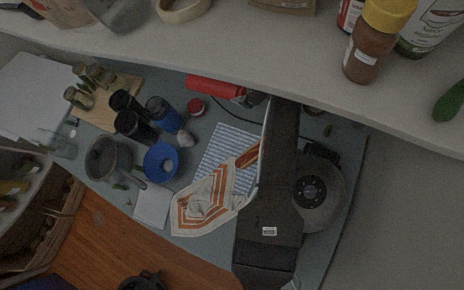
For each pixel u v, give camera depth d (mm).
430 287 221
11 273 1493
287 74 245
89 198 1693
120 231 1561
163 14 283
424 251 244
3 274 1480
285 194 256
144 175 765
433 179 274
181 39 288
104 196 763
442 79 215
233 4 298
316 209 549
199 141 773
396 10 132
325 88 233
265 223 251
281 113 288
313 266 595
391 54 236
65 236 1613
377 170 544
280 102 293
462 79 194
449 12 166
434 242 234
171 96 852
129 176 668
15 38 1173
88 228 1607
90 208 1662
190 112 764
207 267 1399
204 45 277
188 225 687
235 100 517
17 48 1188
